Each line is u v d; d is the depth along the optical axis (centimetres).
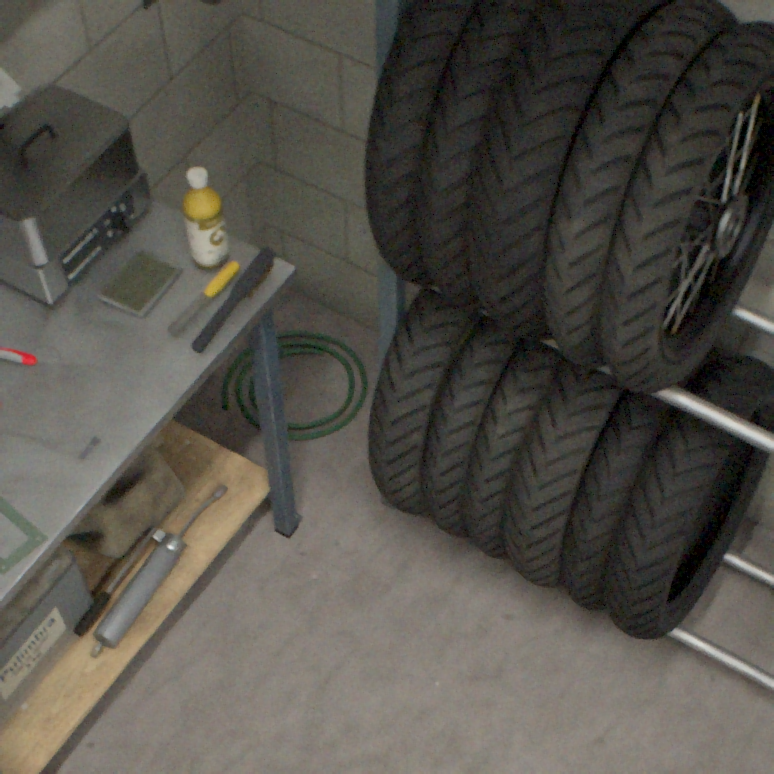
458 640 292.0
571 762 279.1
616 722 283.1
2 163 212.2
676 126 173.4
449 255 199.2
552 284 190.9
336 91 269.0
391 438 252.9
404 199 196.7
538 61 176.5
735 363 240.3
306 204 305.0
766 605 295.4
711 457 231.0
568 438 237.0
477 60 181.1
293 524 301.6
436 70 185.6
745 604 295.5
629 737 281.5
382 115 189.4
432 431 250.9
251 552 302.4
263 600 296.8
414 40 183.9
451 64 184.9
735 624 293.3
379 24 189.8
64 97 218.9
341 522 305.7
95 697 266.7
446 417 247.1
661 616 251.1
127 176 223.0
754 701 285.0
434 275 205.8
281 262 228.6
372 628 293.5
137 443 211.9
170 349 220.3
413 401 247.7
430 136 187.5
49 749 261.7
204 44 259.9
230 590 298.0
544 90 177.0
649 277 181.6
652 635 260.0
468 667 289.1
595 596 257.6
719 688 286.4
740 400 234.0
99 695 267.6
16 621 248.3
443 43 184.3
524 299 197.5
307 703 285.6
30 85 223.0
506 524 253.3
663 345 199.7
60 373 218.3
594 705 284.9
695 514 234.2
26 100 224.1
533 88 176.9
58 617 260.0
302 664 289.7
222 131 282.1
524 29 181.9
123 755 280.6
